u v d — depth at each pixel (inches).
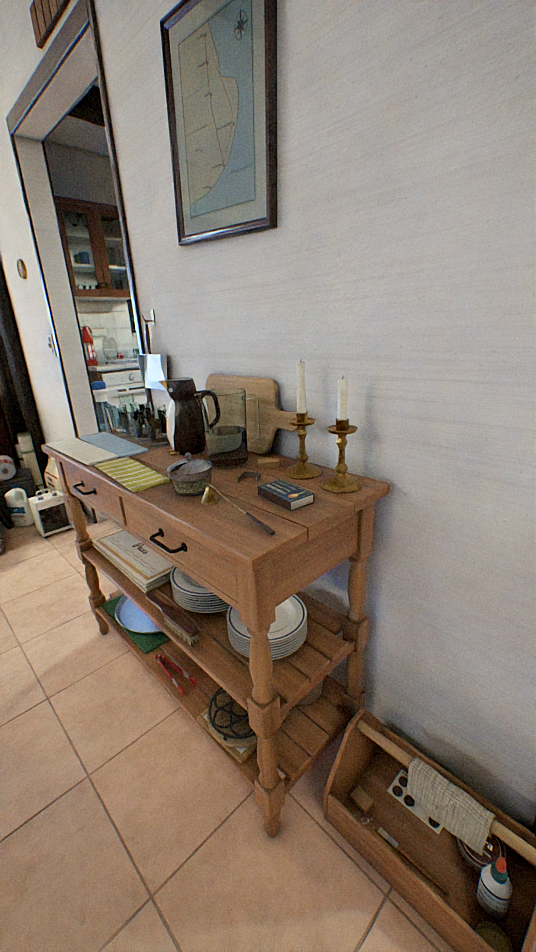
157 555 52.92
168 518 31.35
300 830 37.94
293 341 39.74
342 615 42.55
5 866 36.41
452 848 35.82
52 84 60.46
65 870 35.93
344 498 32.50
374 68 27.88
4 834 38.77
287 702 33.81
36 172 78.34
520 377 26.58
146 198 50.72
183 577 45.48
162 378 57.73
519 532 29.26
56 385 96.45
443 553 34.16
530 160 23.28
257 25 32.86
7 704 52.61
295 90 32.49
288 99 33.14
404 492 35.29
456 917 29.27
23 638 64.10
